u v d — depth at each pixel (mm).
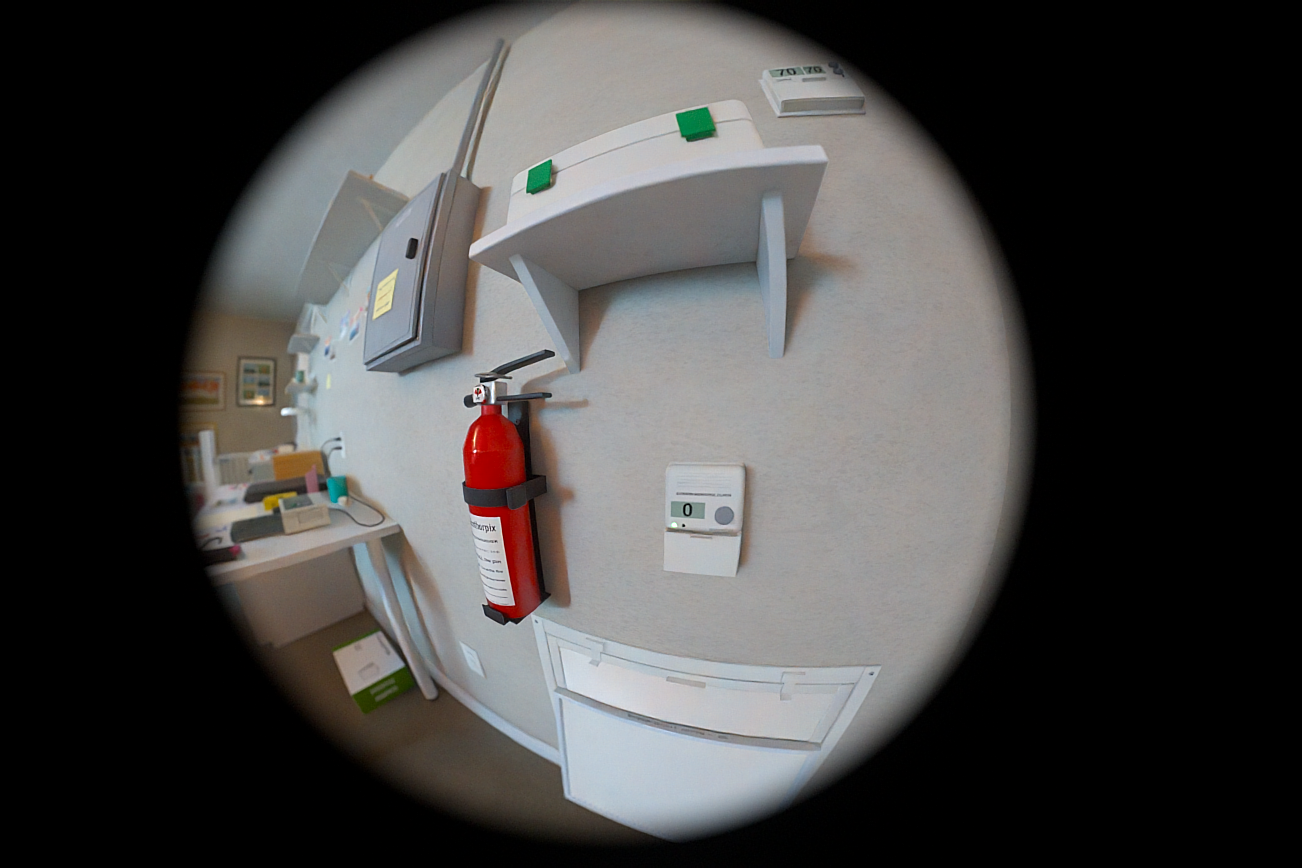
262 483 640
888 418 203
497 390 333
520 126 400
